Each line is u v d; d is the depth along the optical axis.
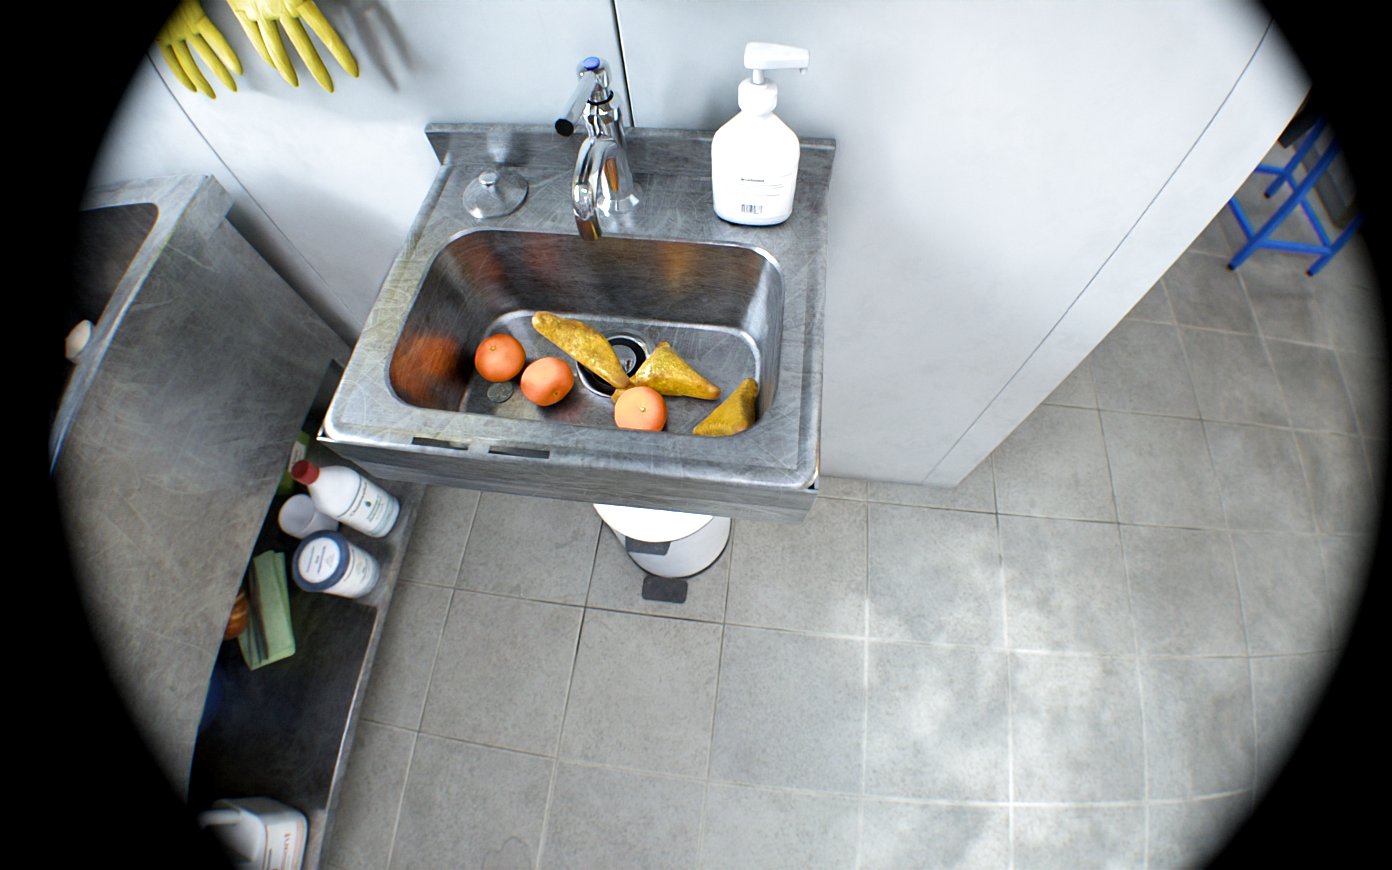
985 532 1.295
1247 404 1.429
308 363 0.801
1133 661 1.156
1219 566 1.238
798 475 0.444
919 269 0.702
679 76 0.511
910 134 0.537
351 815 1.042
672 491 0.474
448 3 0.462
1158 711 1.106
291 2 0.420
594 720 1.134
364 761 1.091
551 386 0.576
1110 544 1.274
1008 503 1.325
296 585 1.062
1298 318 1.558
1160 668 1.145
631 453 0.456
